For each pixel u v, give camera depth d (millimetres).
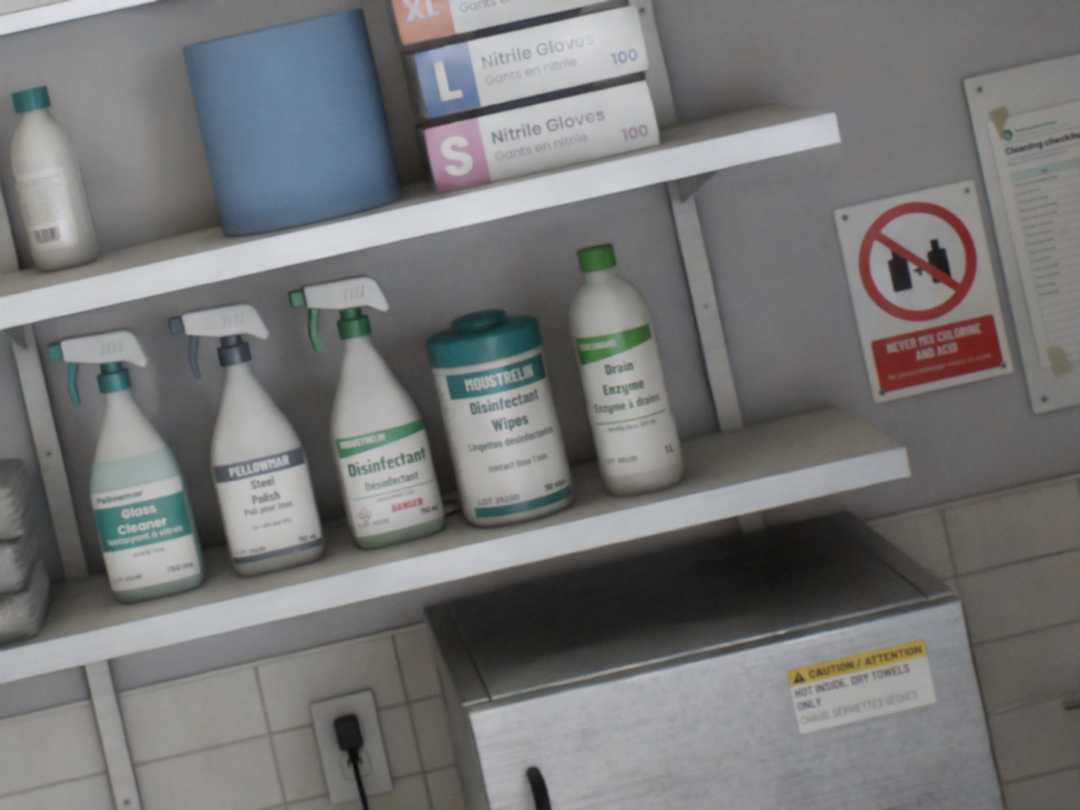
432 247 3111
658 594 2867
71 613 2908
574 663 2671
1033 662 3154
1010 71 3126
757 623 2670
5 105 3084
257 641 3117
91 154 3090
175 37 3090
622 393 2864
